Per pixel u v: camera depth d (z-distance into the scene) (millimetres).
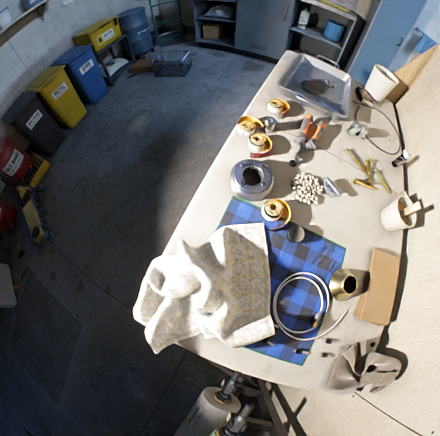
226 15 1432
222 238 395
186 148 1374
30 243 1117
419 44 787
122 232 1171
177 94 1583
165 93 1593
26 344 829
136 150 1374
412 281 350
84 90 1372
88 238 1151
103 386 820
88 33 1012
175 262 355
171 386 867
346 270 385
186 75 1691
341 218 437
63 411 662
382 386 241
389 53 988
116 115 1515
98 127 1474
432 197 360
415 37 787
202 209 441
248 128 491
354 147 512
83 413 698
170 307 353
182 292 337
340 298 364
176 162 1335
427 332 223
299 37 1643
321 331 353
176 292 337
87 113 1554
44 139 1209
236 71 1717
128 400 802
